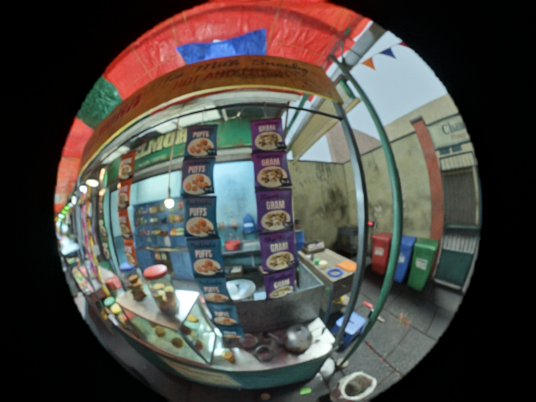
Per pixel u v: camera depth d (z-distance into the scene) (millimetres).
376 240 1806
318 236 3147
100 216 150
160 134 1316
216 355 287
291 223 262
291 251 253
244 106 243
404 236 1306
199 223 224
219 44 238
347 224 3310
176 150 1388
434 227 706
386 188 1893
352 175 2968
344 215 3288
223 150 1535
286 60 239
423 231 965
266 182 246
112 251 1139
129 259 181
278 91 879
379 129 340
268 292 245
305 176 3089
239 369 222
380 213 2132
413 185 1175
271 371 252
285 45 314
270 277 243
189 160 225
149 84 151
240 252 2304
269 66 229
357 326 651
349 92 422
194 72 190
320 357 292
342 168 3291
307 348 318
